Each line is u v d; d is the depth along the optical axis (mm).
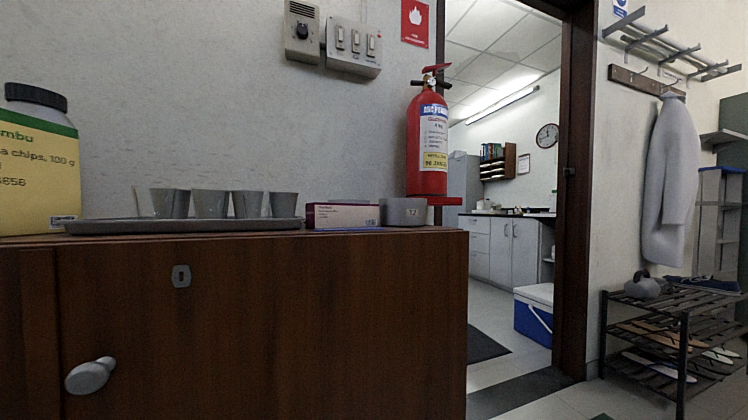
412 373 427
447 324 451
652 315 1430
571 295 1293
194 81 614
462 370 468
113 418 281
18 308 250
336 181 755
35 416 254
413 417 431
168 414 300
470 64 2521
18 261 249
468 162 3496
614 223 1319
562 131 1331
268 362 340
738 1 1807
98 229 325
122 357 282
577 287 1265
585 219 1227
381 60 729
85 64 540
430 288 434
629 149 1346
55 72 524
